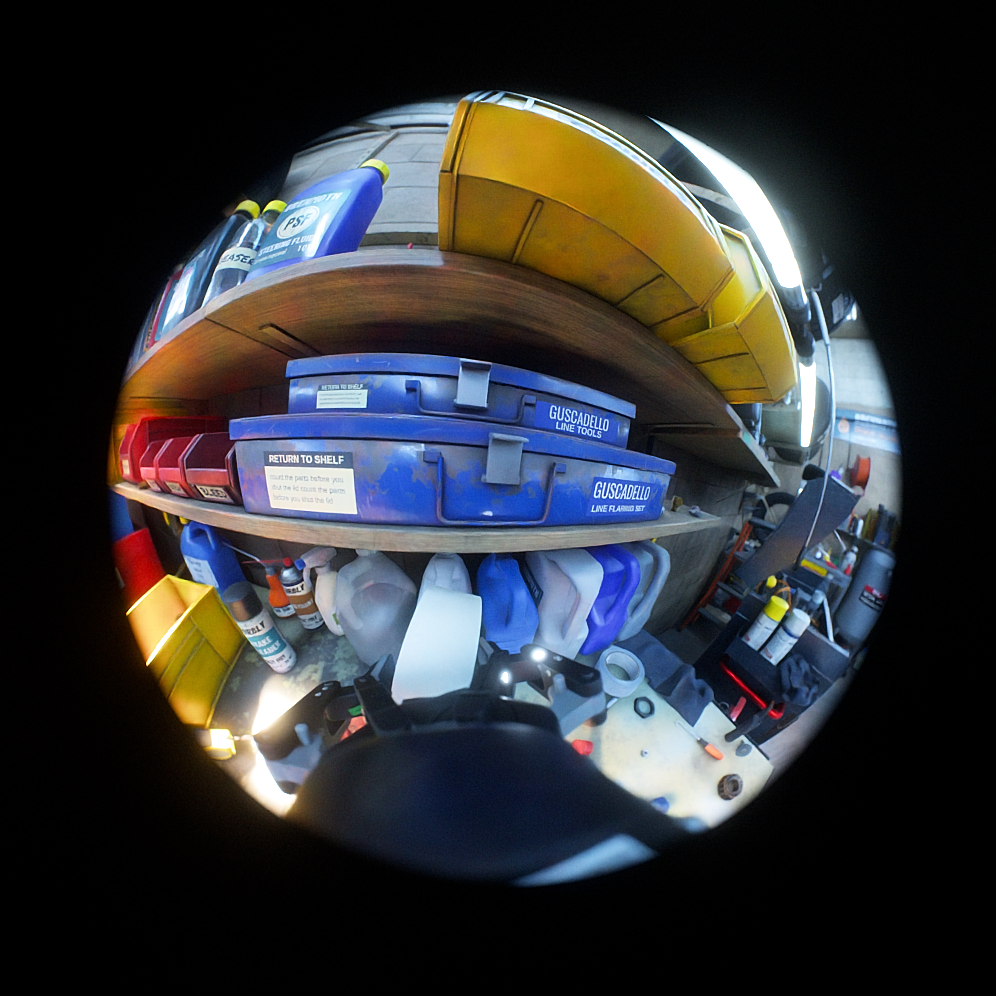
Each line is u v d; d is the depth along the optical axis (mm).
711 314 84
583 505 166
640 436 446
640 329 121
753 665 175
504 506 145
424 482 124
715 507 823
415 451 117
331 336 138
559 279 99
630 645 379
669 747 114
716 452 422
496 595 322
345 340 153
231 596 118
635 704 223
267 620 169
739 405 218
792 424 402
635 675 271
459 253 77
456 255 77
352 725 130
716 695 258
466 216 50
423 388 132
